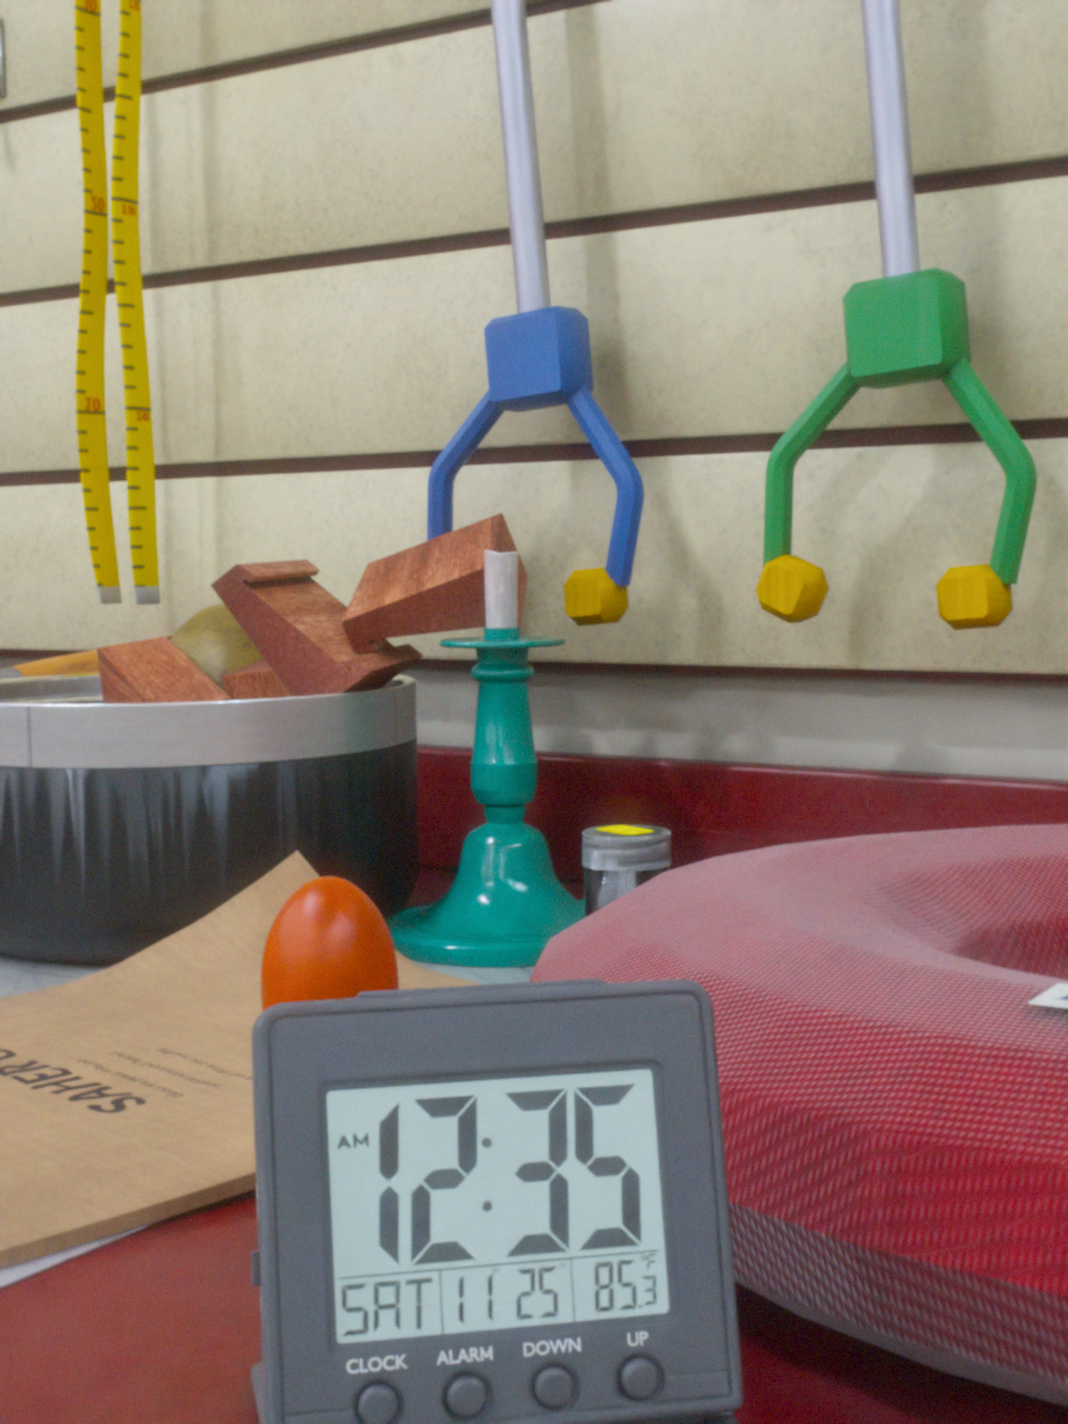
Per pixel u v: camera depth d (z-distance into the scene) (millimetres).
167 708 683
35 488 1046
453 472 844
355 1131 283
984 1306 309
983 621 706
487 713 731
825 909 449
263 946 680
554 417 855
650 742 866
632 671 868
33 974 697
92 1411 340
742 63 790
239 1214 441
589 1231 287
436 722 933
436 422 892
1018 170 740
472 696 919
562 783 875
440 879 892
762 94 786
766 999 369
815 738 820
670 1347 284
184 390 979
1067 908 511
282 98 928
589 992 292
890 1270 318
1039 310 729
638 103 819
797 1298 341
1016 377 736
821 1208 328
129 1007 626
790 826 812
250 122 940
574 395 802
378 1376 276
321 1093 282
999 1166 310
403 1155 284
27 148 1029
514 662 729
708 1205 289
